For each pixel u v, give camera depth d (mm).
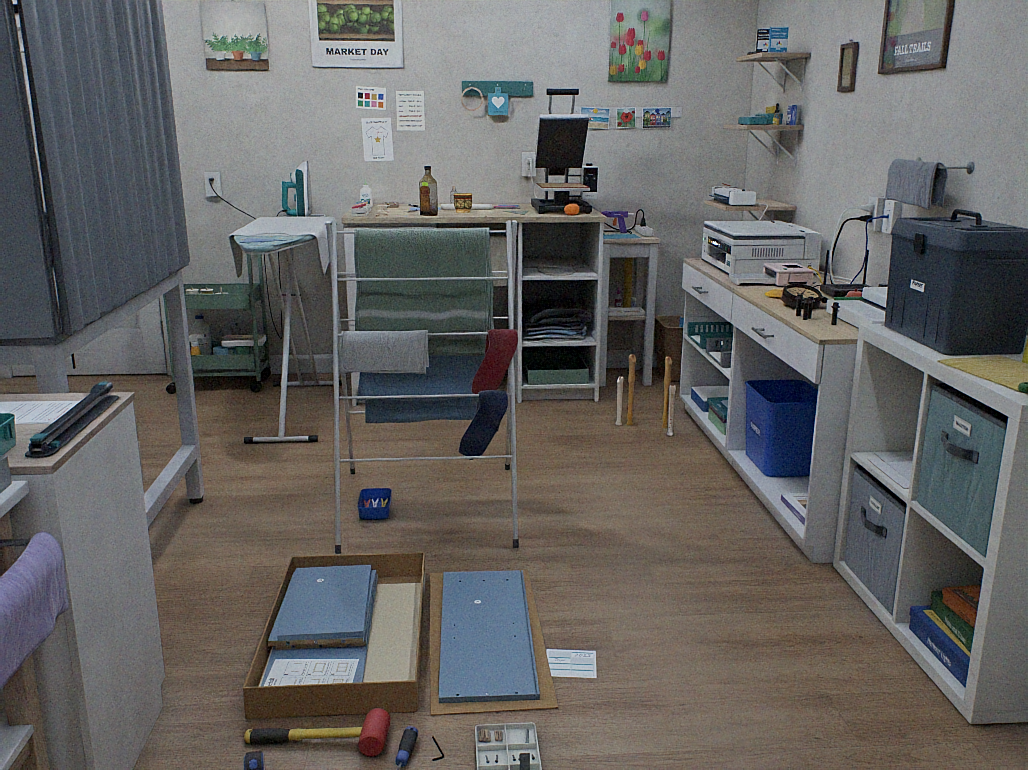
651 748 2038
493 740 2057
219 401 4480
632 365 4075
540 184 4443
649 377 4755
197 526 3124
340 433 4036
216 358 4561
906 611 2467
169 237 2897
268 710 2131
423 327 3061
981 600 2066
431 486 3463
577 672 2311
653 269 4596
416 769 1971
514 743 2047
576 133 4341
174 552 2939
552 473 3593
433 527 3119
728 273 3724
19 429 1769
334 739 2064
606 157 4786
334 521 3163
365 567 2691
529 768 1959
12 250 1989
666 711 2164
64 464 1642
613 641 2449
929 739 2077
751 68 4717
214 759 2002
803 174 4081
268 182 4693
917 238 2385
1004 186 2628
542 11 4563
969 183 2801
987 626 2052
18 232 1981
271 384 4765
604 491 3423
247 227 4022
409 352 2957
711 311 4248
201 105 4566
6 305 2017
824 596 2684
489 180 4773
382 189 4745
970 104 2791
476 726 2078
